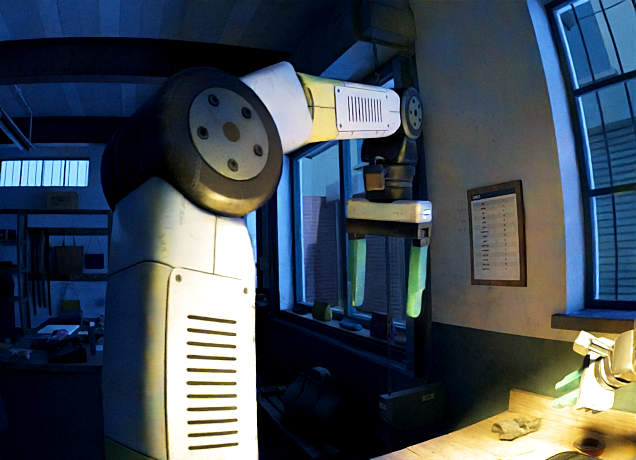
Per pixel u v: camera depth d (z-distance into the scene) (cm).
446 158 158.4
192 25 264.0
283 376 330.9
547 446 88.4
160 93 22.9
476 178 143.5
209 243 23.6
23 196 450.2
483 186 140.4
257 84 30.9
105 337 23.0
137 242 22.3
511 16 122.0
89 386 163.2
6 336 422.1
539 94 115.4
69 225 475.2
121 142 25.2
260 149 27.3
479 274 139.6
